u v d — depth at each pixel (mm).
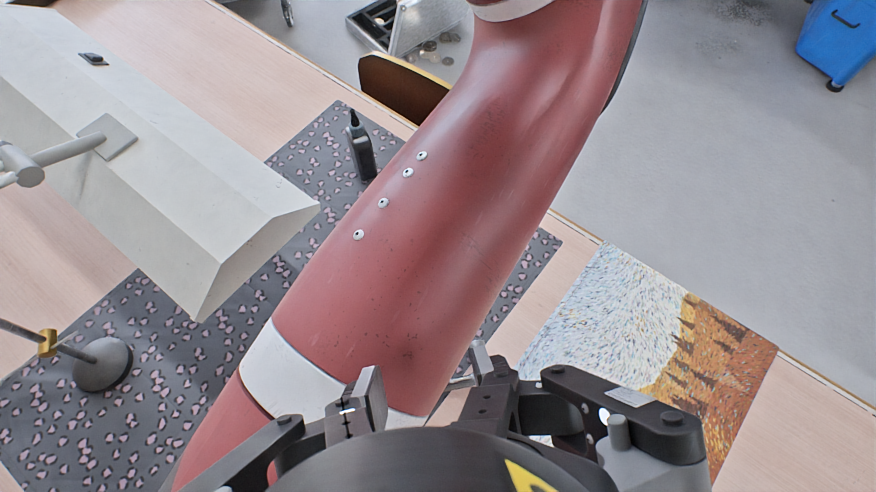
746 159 1756
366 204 259
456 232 241
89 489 587
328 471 69
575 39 252
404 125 852
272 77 908
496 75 271
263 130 848
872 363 1410
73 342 672
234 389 247
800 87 1919
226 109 872
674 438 108
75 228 758
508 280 712
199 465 235
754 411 625
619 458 116
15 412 629
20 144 583
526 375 647
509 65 270
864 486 584
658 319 683
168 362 658
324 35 2076
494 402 131
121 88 597
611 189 1698
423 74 848
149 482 590
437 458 68
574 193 1692
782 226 1625
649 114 1858
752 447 605
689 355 659
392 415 239
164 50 944
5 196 787
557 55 256
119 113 564
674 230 1620
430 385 250
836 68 1863
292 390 230
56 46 623
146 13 995
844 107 1869
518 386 157
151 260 508
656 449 112
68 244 745
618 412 123
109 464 599
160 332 678
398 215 245
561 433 154
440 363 249
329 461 72
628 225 1630
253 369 244
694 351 661
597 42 252
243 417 234
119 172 524
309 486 67
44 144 567
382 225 245
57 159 506
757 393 636
